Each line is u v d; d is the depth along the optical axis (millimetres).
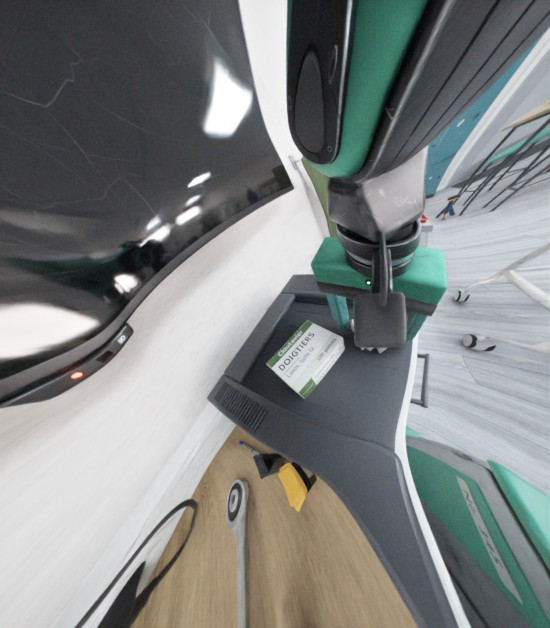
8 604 201
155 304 274
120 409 212
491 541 239
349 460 127
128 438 223
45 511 194
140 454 239
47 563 208
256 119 292
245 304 467
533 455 583
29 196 118
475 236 1482
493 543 238
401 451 141
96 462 206
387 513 103
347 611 202
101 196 136
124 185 147
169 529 263
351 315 320
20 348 119
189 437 307
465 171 2743
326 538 221
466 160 2683
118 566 223
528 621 226
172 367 306
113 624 224
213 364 394
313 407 223
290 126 58
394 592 197
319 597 209
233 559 249
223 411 240
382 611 196
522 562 220
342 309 231
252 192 330
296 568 221
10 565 193
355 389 217
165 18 183
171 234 213
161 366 285
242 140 272
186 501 245
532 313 857
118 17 158
